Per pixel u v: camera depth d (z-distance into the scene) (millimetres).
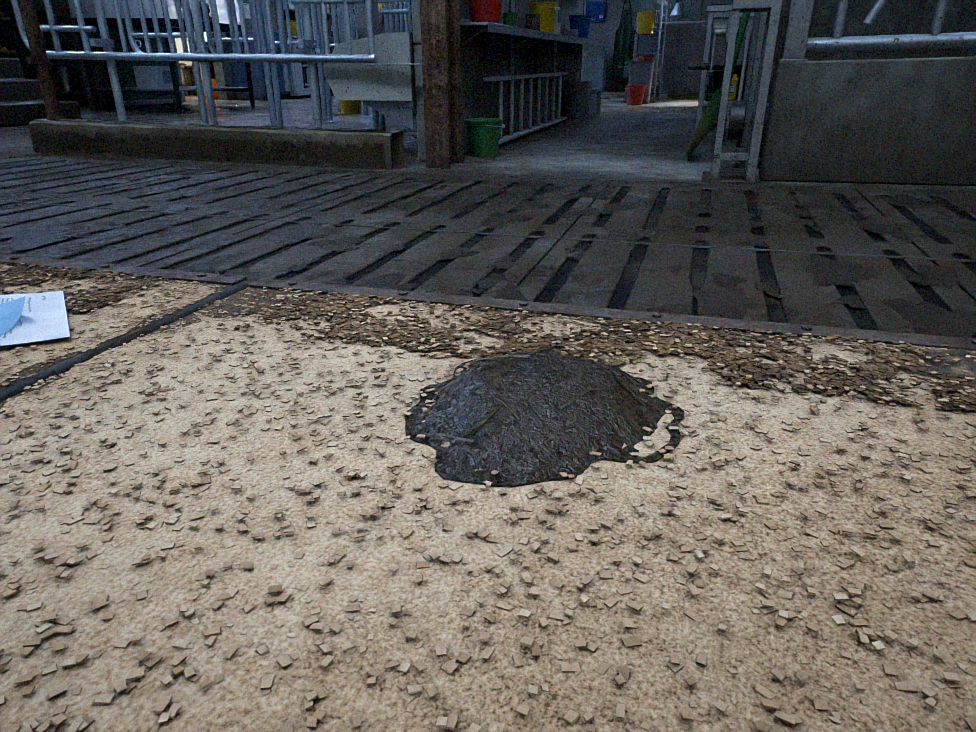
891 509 503
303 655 378
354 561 450
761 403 658
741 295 1679
